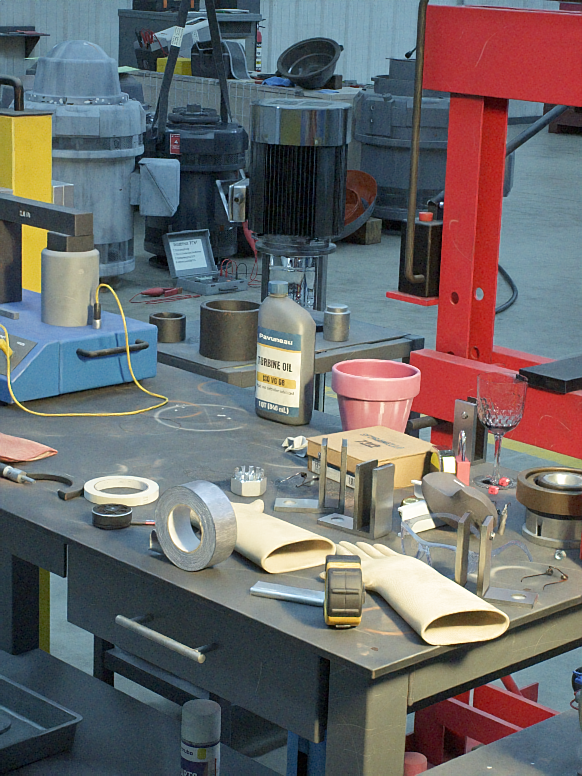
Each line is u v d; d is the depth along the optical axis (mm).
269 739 3808
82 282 3128
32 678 3585
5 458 2678
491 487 2622
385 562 2233
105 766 3218
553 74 3175
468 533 2214
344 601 2062
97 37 13742
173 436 2875
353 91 10960
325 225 5225
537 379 3257
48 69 8256
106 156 8233
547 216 11459
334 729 2101
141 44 11976
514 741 1814
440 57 3363
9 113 3614
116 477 2603
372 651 2031
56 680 3580
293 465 2741
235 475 2588
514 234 10685
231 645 2214
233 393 3162
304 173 5192
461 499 2396
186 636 2279
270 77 11383
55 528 2410
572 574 2307
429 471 2658
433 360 3461
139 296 8433
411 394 2805
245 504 2450
